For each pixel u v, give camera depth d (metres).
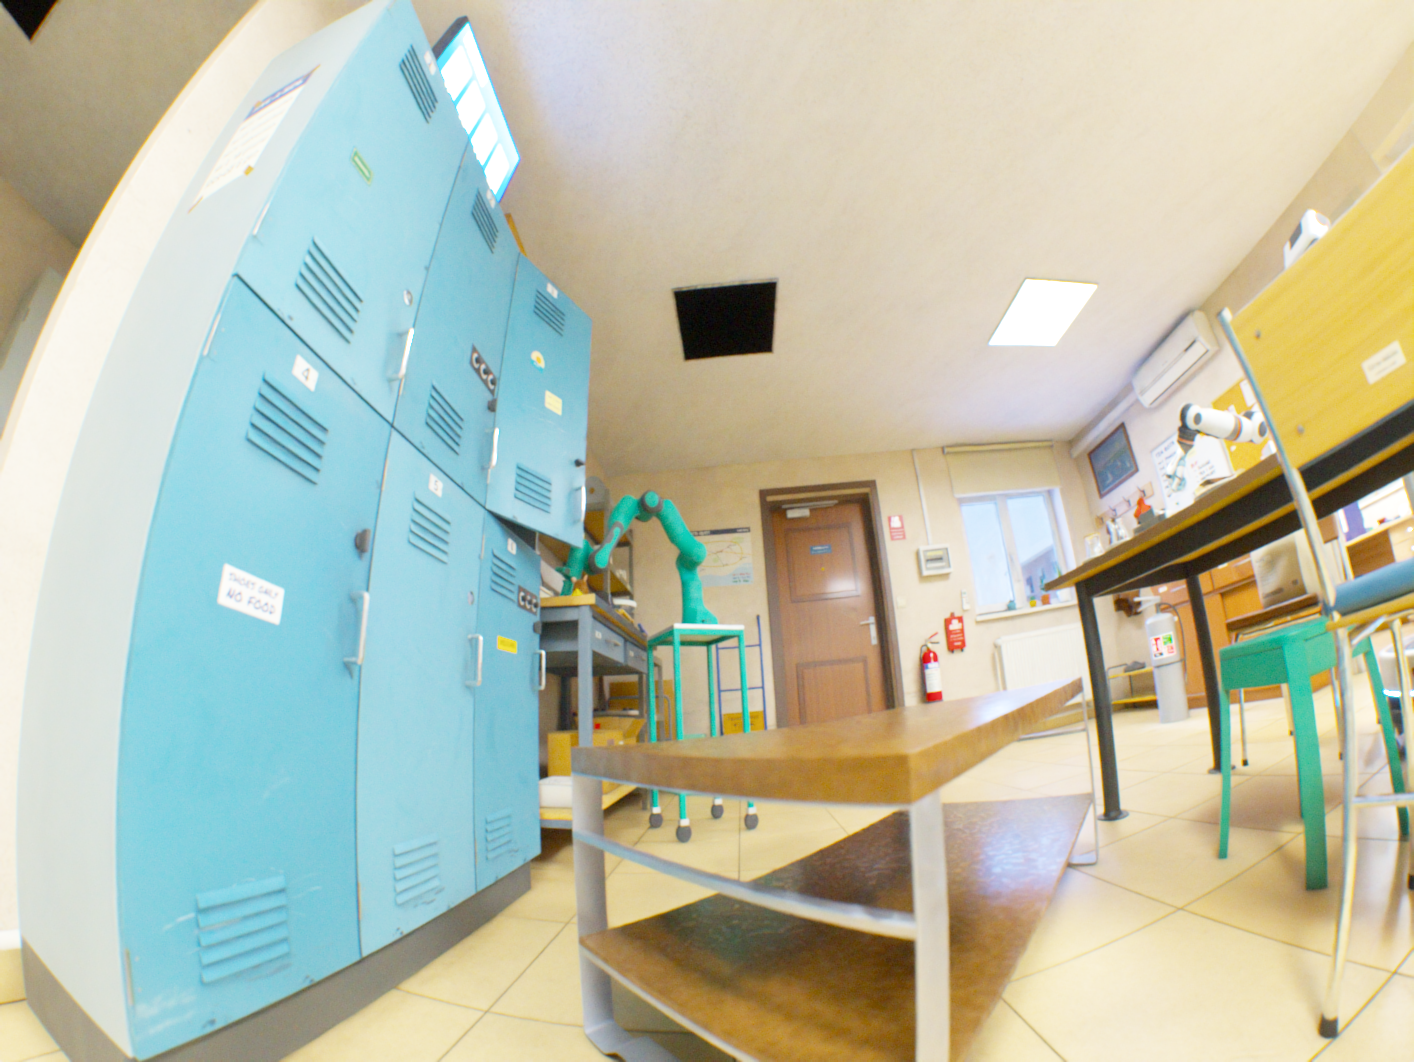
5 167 0.743
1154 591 2.797
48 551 0.391
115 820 0.276
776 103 1.648
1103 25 1.152
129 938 0.243
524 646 1.448
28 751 0.299
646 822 2.351
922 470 4.286
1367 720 0.809
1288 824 0.621
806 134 1.768
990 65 1.414
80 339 0.448
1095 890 0.803
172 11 0.786
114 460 0.413
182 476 0.411
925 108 1.621
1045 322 2.733
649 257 2.338
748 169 1.920
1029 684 3.531
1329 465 0.518
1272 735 1.218
